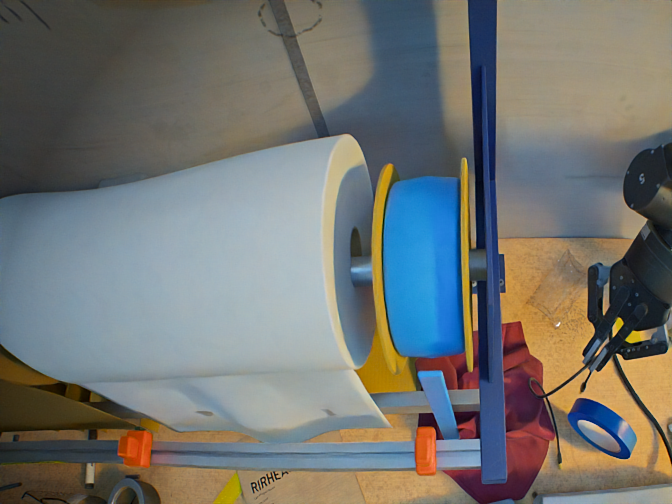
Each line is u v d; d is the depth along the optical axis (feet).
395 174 1.359
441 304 1.199
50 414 1.684
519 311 2.791
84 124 1.683
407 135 2.115
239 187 1.103
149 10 1.314
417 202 1.181
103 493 2.436
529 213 2.728
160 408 1.691
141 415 1.814
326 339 1.211
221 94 1.682
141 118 1.693
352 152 1.330
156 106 1.654
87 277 1.072
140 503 2.248
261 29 1.447
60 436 2.532
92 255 1.069
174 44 1.426
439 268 1.165
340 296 1.248
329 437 2.555
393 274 1.167
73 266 1.068
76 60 1.451
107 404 1.776
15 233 1.076
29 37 1.396
